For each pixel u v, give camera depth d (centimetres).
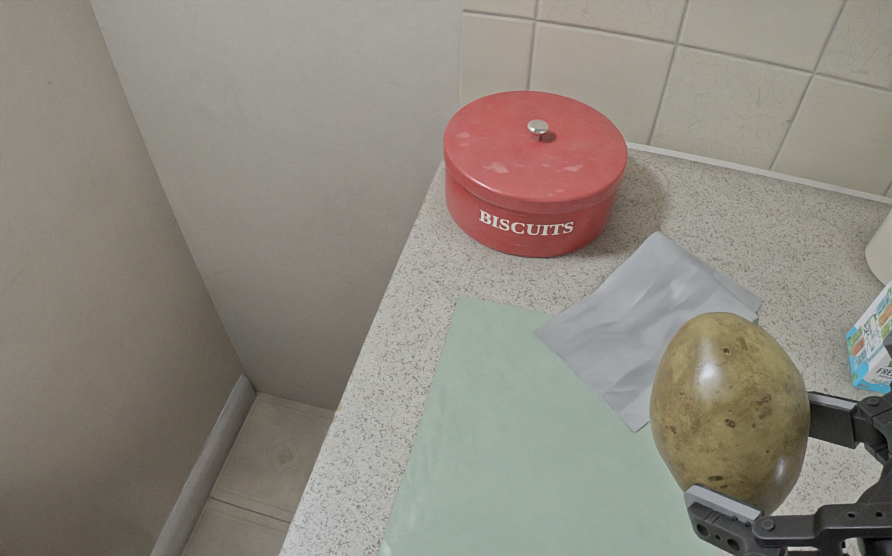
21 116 67.3
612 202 58.7
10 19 62.4
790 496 43.0
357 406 48.3
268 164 89.4
